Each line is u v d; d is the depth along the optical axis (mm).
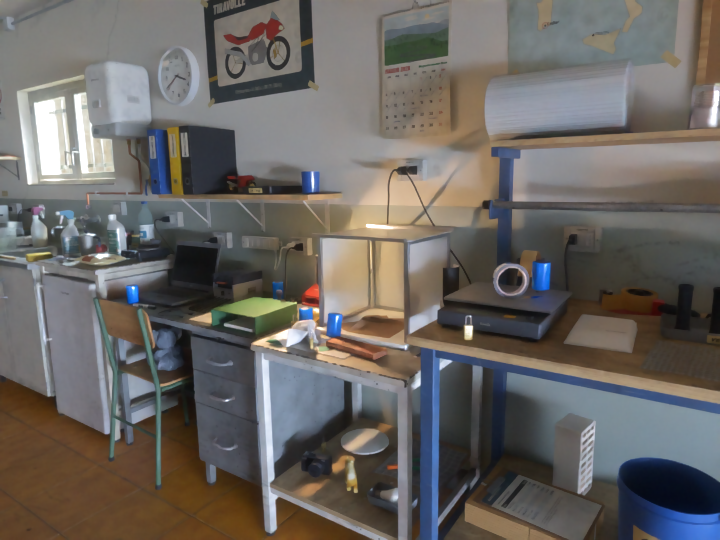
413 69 1943
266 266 2559
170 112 2803
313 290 2274
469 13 1804
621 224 1631
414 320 1705
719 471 1578
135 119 2770
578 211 1697
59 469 2328
